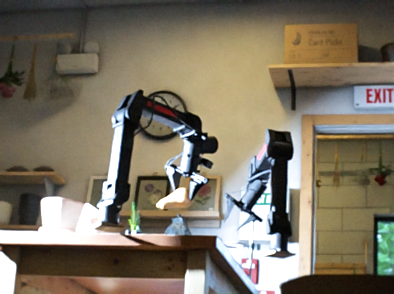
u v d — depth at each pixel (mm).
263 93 5381
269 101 5358
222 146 5321
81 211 2953
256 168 3293
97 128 5509
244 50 5496
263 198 5049
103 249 2831
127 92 5550
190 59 5543
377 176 6947
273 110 5335
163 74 5544
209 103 5425
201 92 5458
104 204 2735
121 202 2726
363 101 5201
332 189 7483
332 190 7480
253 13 5567
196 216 5108
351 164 7522
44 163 5499
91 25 5754
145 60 5599
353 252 7279
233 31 5552
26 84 5475
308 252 5006
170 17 5665
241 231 5012
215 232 5159
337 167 7046
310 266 4993
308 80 5242
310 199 5103
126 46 5656
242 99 5394
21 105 5661
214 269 2926
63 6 5806
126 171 2779
